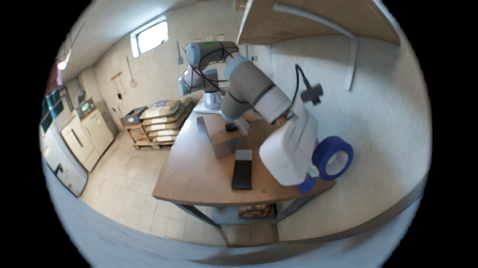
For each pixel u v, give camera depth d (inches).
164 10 31.50
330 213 9.30
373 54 2.95
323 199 11.46
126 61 49.15
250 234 28.49
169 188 10.40
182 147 15.60
